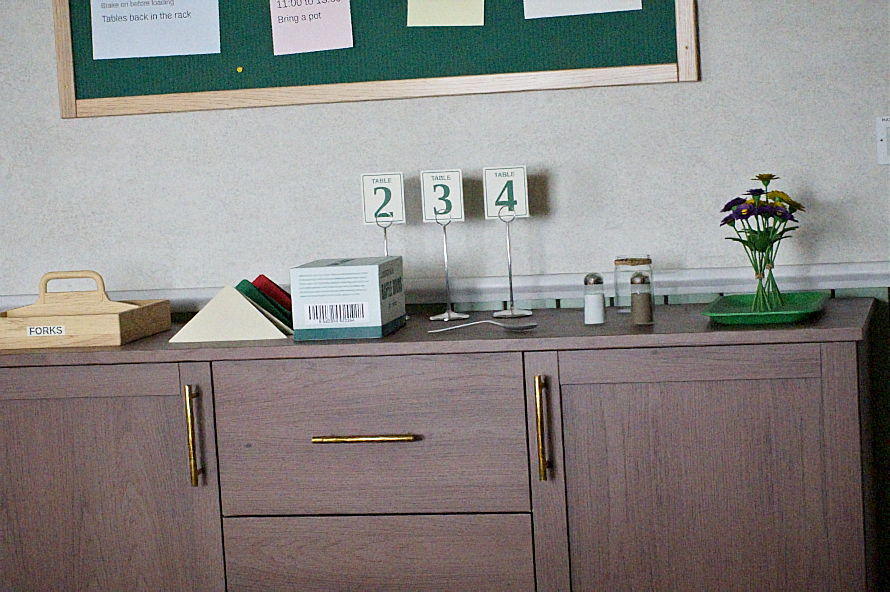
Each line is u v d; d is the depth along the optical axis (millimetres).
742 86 3897
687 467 3519
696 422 3508
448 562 3617
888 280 3858
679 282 3933
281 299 3955
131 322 3829
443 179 3879
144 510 3740
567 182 3987
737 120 3906
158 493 3731
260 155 4114
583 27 3937
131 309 3838
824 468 3469
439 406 3594
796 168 3890
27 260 4243
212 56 4101
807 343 3447
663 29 3905
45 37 4188
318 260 3830
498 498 3587
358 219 4083
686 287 3940
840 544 3467
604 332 3544
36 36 4192
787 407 3472
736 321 3537
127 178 4179
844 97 3859
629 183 3961
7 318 3821
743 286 3917
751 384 3482
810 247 3899
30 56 4199
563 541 3569
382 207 3920
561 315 3852
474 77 3982
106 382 3723
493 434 3578
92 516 3763
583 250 3993
